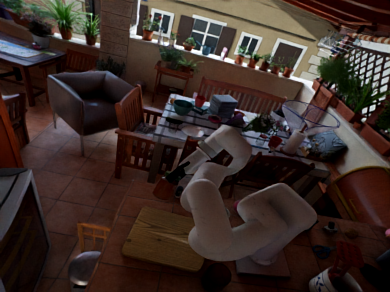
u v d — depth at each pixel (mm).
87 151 2551
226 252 613
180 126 2001
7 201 969
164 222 875
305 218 664
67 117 2324
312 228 1063
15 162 1658
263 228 630
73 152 2483
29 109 3379
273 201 730
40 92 3547
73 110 2177
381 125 2342
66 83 2410
